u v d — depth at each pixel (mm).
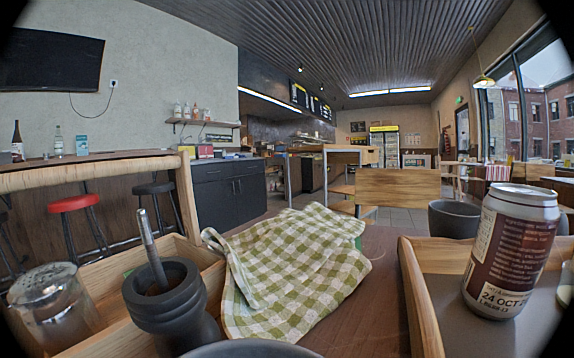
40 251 617
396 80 3661
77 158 754
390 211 2344
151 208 1564
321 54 2830
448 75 2812
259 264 207
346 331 112
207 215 1646
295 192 3727
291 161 3527
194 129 1984
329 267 183
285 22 1920
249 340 59
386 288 154
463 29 1343
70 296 56
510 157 1227
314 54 2812
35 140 609
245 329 102
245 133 7329
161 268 73
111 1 818
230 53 2326
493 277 69
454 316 86
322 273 179
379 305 133
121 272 137
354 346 96
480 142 2191
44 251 647
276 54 2791
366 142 6830
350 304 142
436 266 148
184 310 62
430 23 1490
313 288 160
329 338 108
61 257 765
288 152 1651
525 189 67
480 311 72
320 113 5493
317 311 125
